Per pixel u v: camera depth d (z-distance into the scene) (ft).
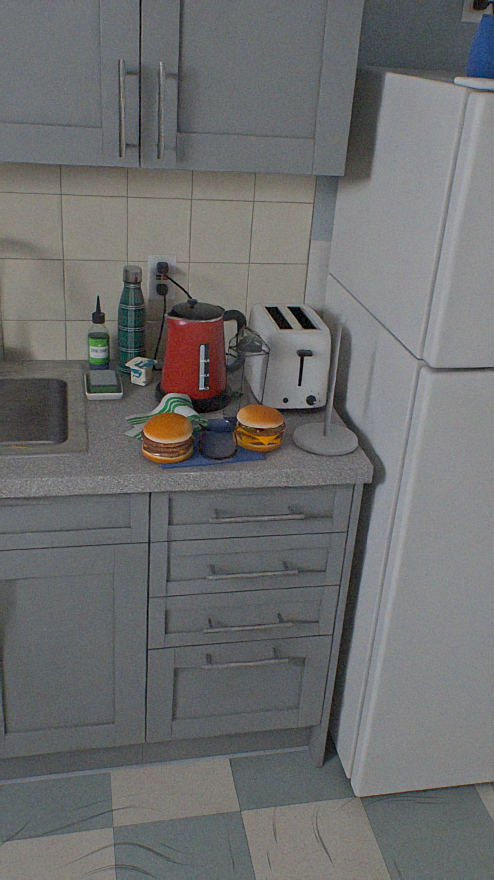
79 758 6.802
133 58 5.121
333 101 5.468
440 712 6.434
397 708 6.321
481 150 4.504
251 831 6.515
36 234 6.526
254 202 6.753
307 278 7.134
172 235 6.738
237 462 5.590
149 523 5.755
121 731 6.477
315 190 6.811
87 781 6.828
